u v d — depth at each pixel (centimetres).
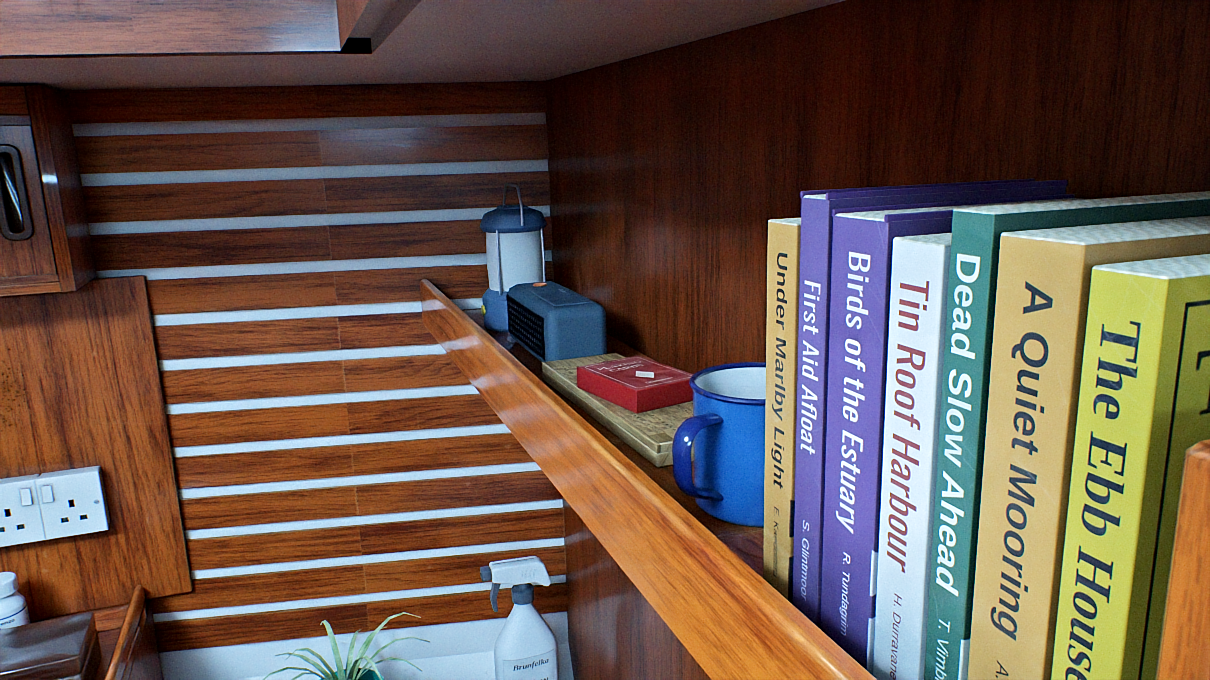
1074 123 39.9
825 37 57.1
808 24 58.7
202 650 129.0
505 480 129.2
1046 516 25.2
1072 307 23.6
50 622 105.6
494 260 104.4
